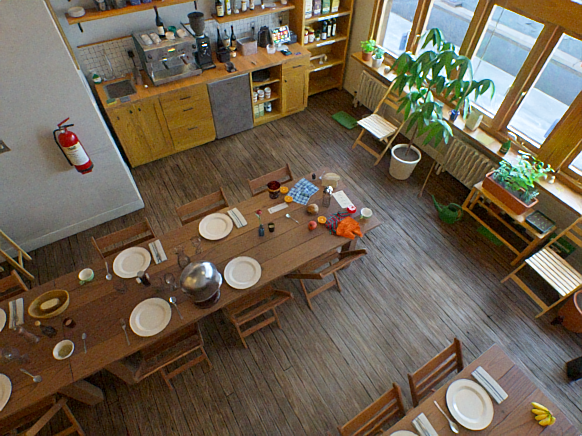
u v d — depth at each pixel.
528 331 3.039
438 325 3.059
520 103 3.305
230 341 2.926
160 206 3.867
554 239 3.045
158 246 2.604
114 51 3.719
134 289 2.386
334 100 5.325
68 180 3.159
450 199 4.046
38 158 2.876
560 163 3.150
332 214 2.860
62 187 3.175
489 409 1.938
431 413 1.939
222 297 2.365
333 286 3.283
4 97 2.446
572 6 2.596
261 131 4.782
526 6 2.869
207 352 2.863
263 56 4.265
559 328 3.061
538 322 3.094
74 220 3.494
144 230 2.763
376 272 3.392
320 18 4.410
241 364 2.809
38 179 3.000
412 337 2.985
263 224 2.780
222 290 2.399
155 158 4.339
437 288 3.295
